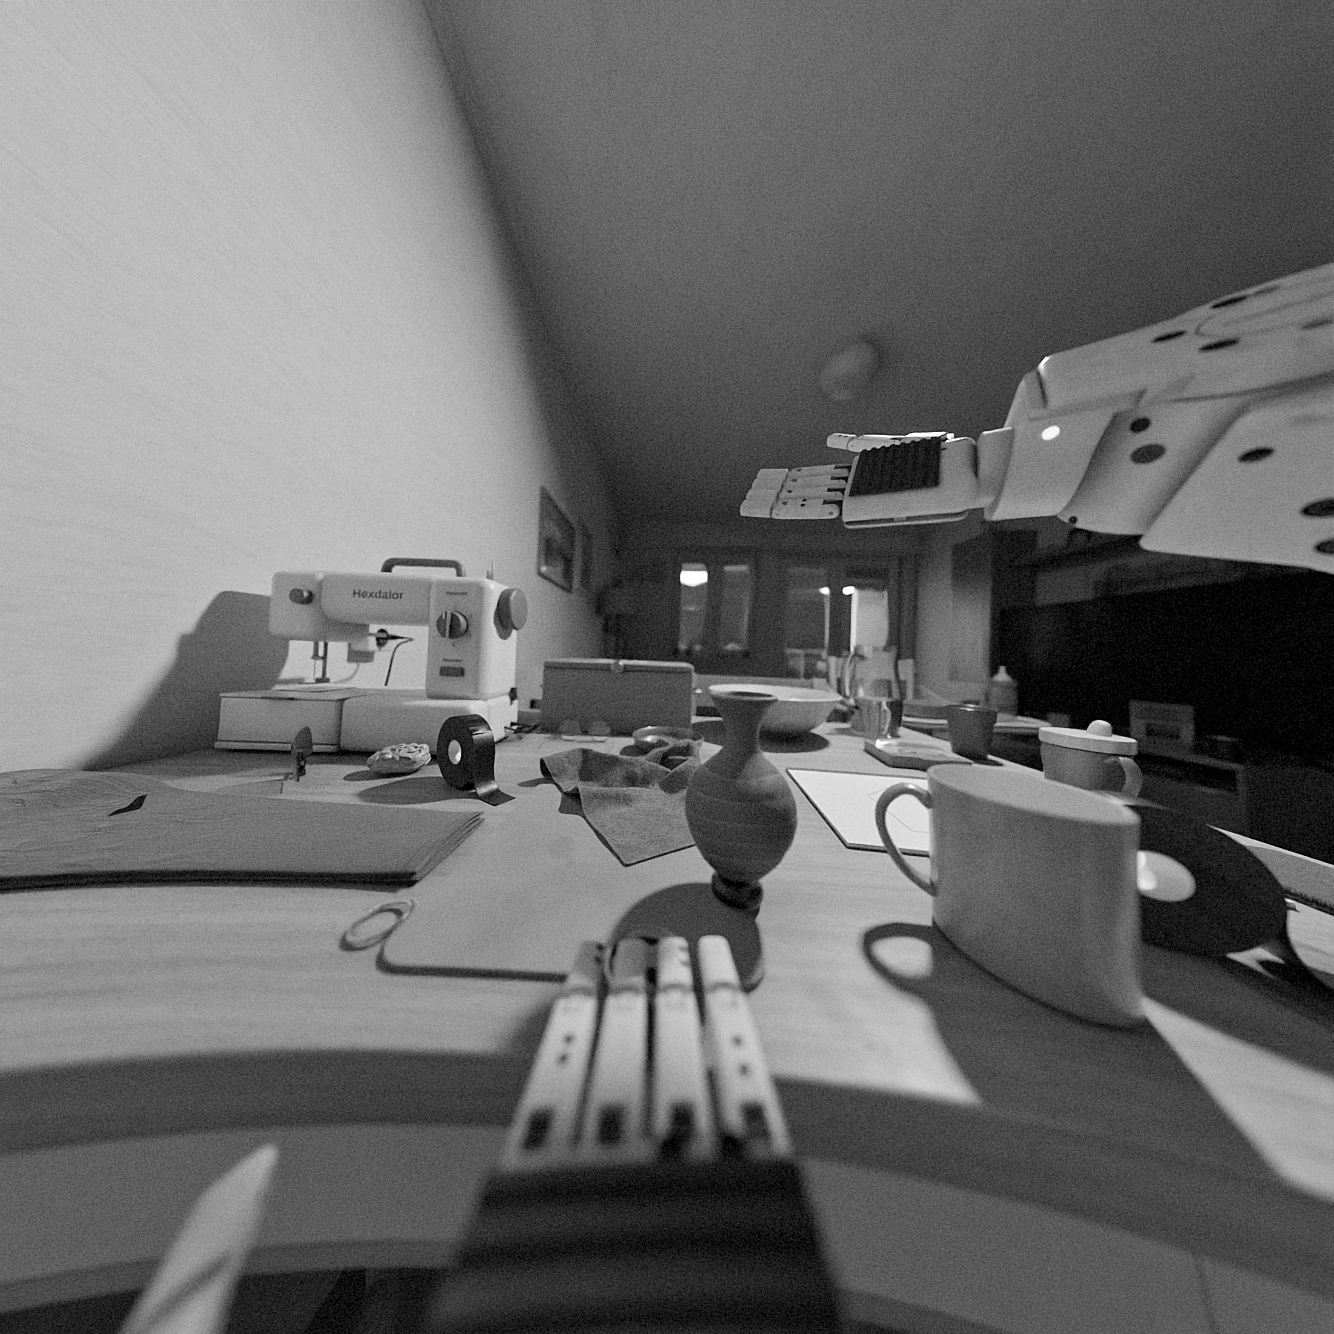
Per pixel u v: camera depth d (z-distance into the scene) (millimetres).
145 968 190
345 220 748
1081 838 177
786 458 2938
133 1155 191
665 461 3053
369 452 796
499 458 1371
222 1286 94
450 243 1065
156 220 504
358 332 769
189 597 519
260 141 619
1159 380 191
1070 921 178
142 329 484
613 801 367
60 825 305
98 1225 191
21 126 429
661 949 167
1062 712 2553
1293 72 1166
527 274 1569
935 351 1913
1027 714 3089
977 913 200
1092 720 2388
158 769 452
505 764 502
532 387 1659
